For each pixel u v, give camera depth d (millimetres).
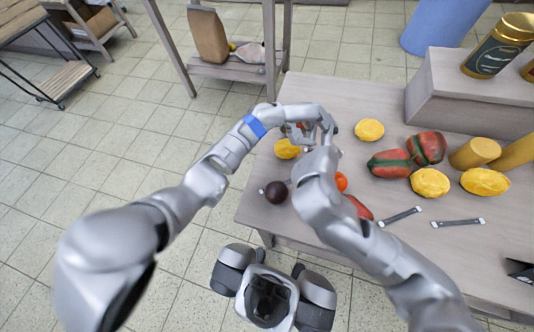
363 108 646
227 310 1051
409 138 534
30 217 1435
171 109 1818
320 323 438
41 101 2072
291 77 751
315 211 244
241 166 1458
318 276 549
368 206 497
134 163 1570
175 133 1675
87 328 130
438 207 480
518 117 478
